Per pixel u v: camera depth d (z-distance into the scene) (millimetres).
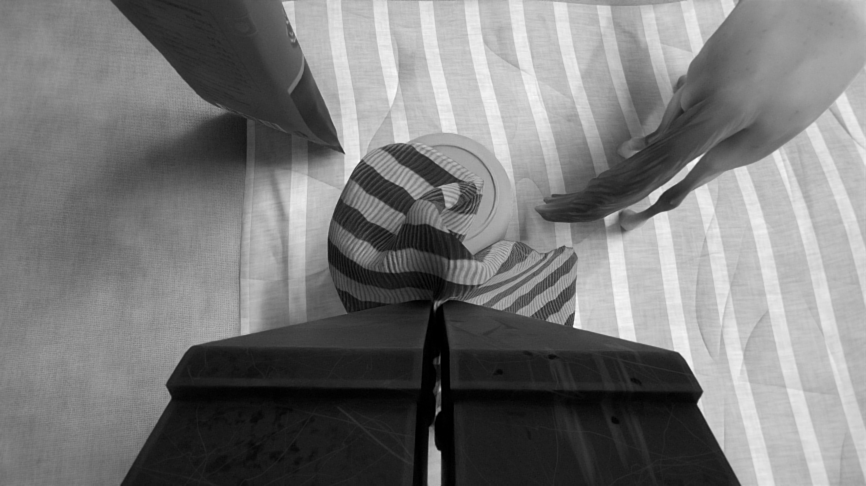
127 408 220
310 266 243
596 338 57
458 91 280
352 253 146
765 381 244
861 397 245
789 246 266
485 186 156
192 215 248
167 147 258
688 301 253
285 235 247
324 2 290
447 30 291
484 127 274
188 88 269
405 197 149
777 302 256
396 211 148
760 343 249
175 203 249
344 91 274
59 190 247
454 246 116
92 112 260
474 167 158
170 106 265
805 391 243
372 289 145
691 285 255
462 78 282
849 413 242
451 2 297
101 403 220
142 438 217
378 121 270
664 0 311
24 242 238
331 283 242
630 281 254
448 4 296
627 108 284
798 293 258
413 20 291
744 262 261
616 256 257
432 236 118
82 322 229
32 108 259
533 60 289
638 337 245
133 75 269
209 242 245
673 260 259
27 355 223
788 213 272
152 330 230
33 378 221
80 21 276
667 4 309
